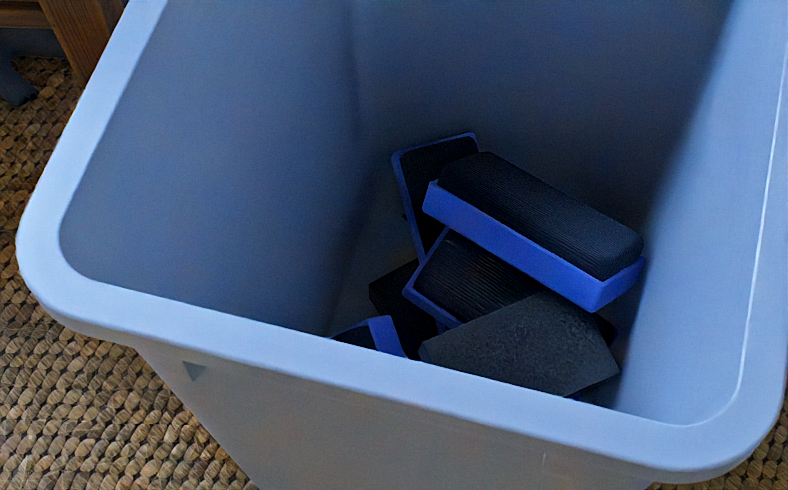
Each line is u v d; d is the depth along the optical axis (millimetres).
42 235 385
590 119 766
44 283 376
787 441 788
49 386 812
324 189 726
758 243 382
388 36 739
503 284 710
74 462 785
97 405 805
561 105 761
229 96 522
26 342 828
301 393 425
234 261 579
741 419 352
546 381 667
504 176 701
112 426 797
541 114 776
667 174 706
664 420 480
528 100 766
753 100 463
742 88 499
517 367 668
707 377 410
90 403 805
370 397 359
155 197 463
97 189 410
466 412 354
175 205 486
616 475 410
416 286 714
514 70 743
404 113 810
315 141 681
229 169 543
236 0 505
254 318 635
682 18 658
